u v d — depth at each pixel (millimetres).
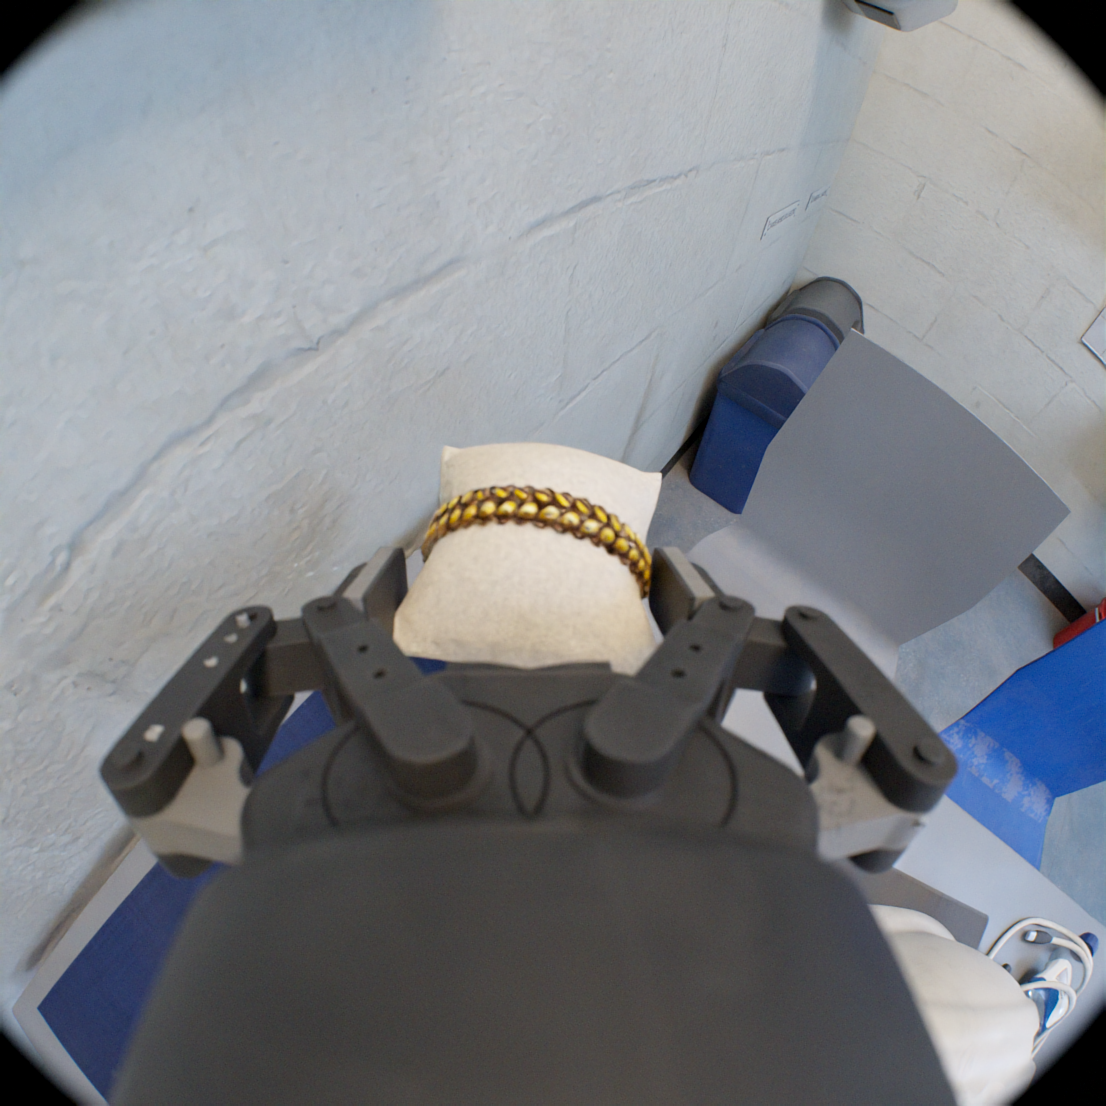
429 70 145
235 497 225
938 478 454
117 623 191
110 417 140
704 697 67
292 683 99
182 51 69
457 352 308
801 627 95
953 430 411
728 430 1060
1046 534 366
